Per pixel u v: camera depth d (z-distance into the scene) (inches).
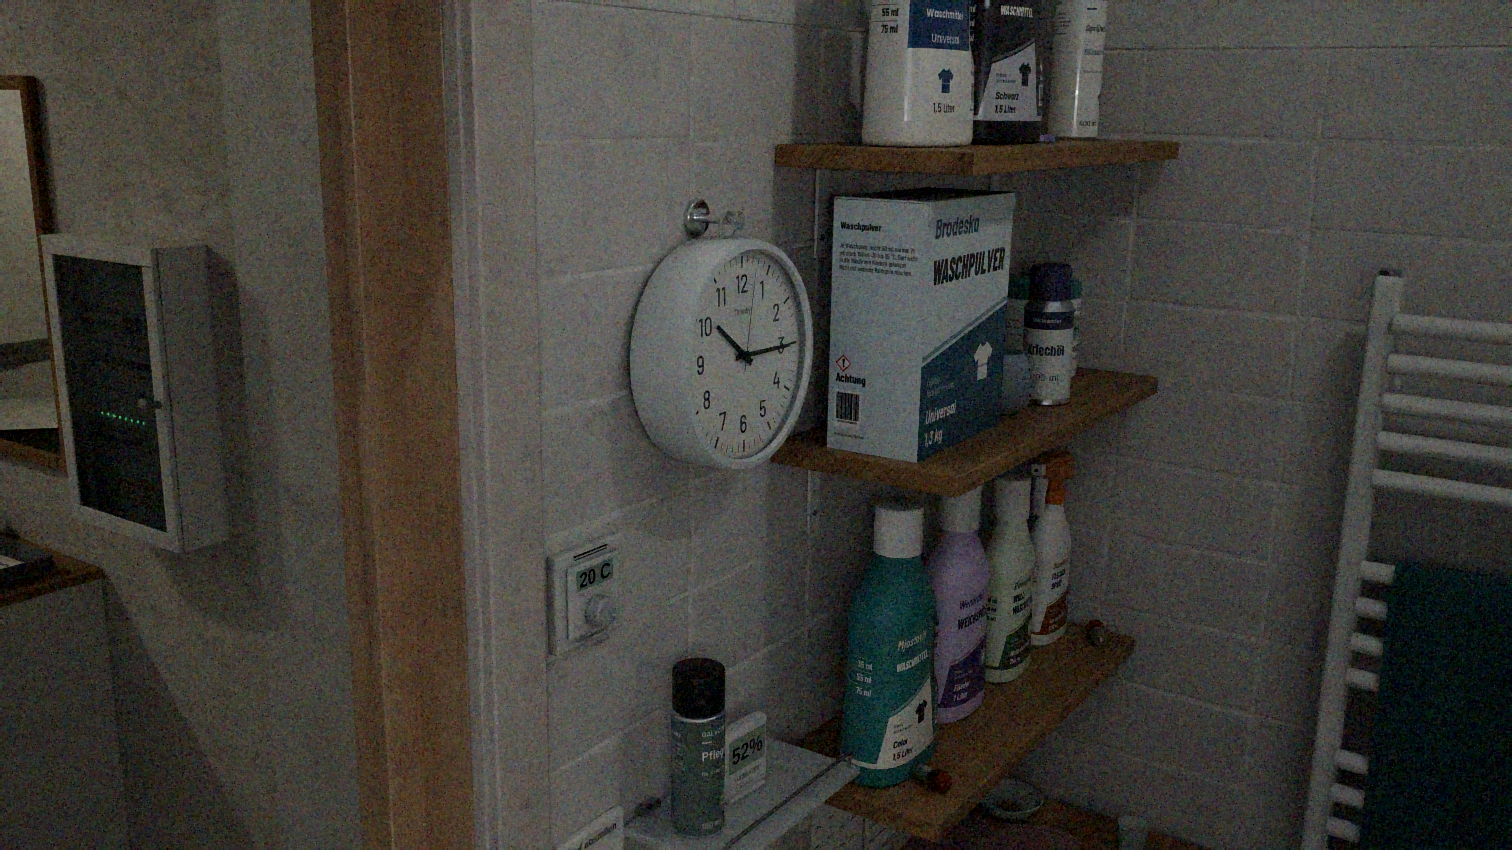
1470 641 54.65
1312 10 57.62
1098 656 64.35
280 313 79.80
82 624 98.39
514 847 40.40
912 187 56.66
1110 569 67.73
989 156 44.13
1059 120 60.40
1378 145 57.12
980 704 58.60
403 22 35.38
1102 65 60.13
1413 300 57.49
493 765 39.31
